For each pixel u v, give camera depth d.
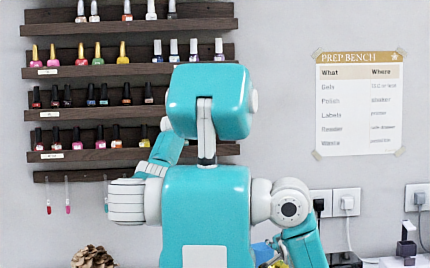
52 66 1.879
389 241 2.170
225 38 2.011
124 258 2.088
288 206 1.331
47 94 1.971
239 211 1.297
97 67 1.887
